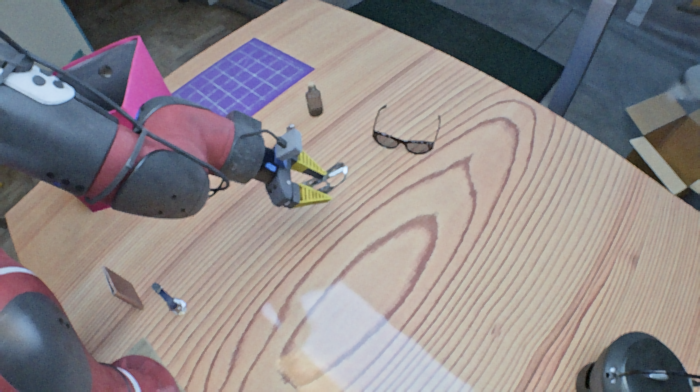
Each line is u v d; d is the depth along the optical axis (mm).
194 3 2769
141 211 331
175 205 349
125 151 293
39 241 797
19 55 215
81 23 2955
